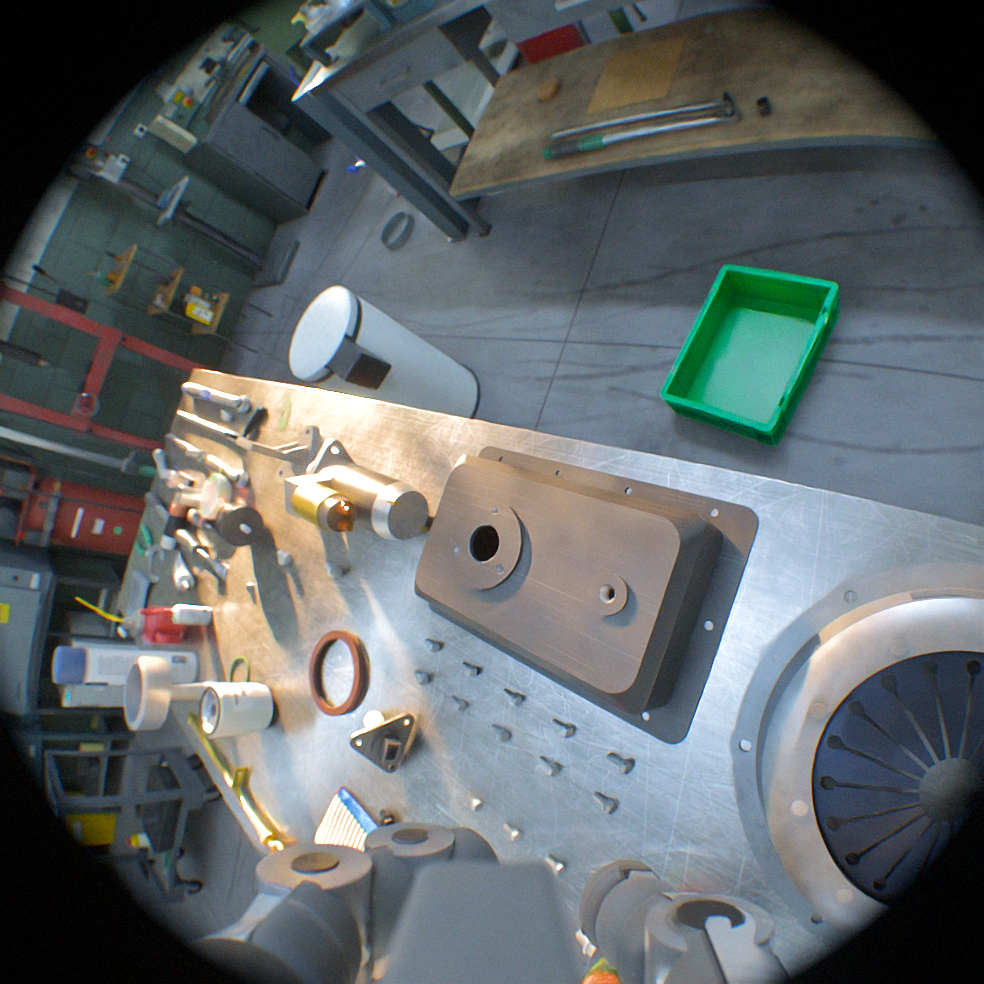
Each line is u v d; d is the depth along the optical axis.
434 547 0.482
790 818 0.285
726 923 0.082
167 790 2.008
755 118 1.108
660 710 0.387
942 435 0.961
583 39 1.987
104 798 1.728
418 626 0.564
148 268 2.809
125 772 3.041
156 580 1.073
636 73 1.379
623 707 0.349
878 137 0.935
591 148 1.396
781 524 0.370
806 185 1.256
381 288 2.385
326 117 1.520
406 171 1.777
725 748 0.355
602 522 0.383
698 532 0.348
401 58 1.189
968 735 0.240
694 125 1.194
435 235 2.227
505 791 0.451
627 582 0.360
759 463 1.184
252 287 3.488
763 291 1.228
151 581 1.092
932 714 0.257
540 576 0.404
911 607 0.280
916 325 1.032
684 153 1.240
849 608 0.327
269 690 0.699
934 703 0.258
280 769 0.656
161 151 2.780
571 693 0.438
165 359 2.851
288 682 0.687
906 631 0.275
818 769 0.289
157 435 3.266
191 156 2.780
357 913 0.081
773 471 1.161
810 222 1.231
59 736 2.617
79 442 2.890
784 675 0.332
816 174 1.245
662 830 0.364
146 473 1.472
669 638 0.346
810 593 0.347
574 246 1.706
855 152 1.186
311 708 0.644
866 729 0.277
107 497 2.795
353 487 0.580
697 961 0.072
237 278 3.417
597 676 0.356
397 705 0.555
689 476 0.422
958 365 0.963
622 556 0.367
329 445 0.639
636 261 1.537
